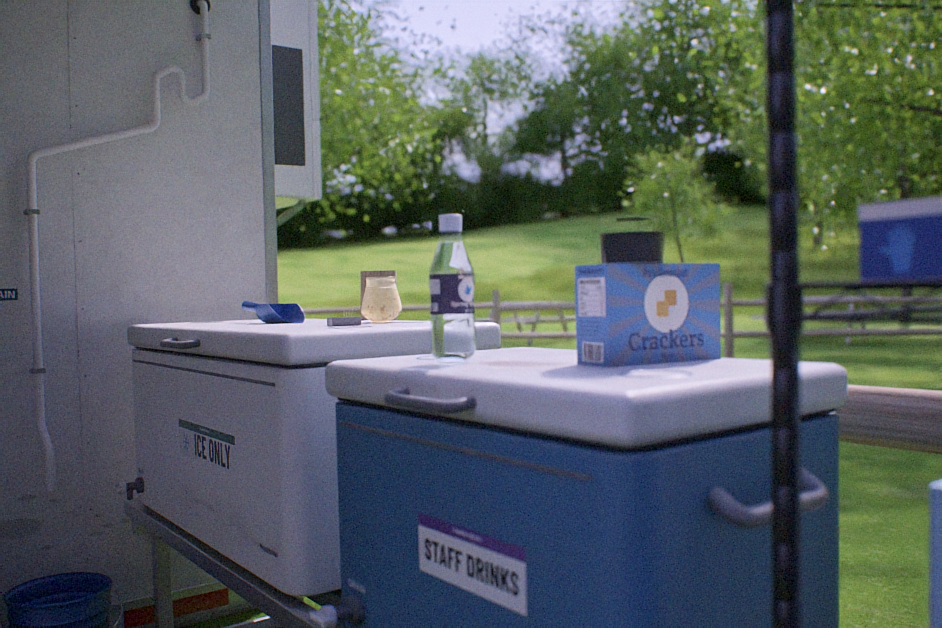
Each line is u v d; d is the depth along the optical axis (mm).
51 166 2169
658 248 1081
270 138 2526
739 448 896
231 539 1624
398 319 23310
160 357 1939
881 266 709
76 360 2211
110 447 2264
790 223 709
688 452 845
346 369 1226
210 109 2419
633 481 814
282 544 1435
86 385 2225
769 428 944
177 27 2359
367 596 1206
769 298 718
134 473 2302
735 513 843
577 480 853
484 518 979
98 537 2245
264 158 2516
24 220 2132
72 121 2196
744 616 905
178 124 2365
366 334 1484
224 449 1633
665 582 826
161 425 1953
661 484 822
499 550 957
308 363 1429
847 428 1249
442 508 1047
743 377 917
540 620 906
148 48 2312
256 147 2504
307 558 1422
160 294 2340
